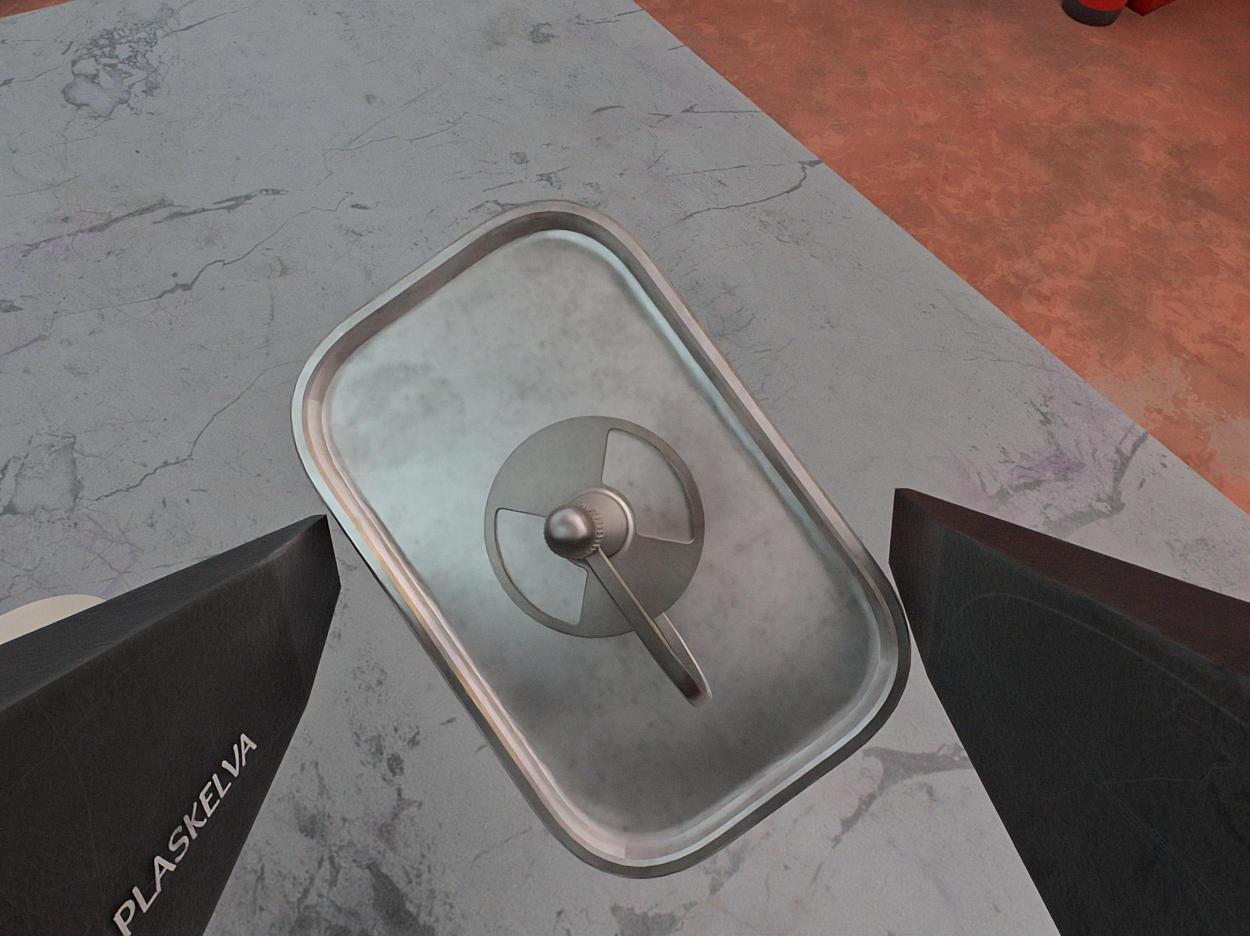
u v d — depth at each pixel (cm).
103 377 45.6
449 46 63.6
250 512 42.1
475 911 33.6
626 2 68.5
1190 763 5.4
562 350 9.9
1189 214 192.9
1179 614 5.9
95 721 6.1
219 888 7.6
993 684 7.6
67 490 42.0
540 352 9.9
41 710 5.6
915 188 191.0
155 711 6.7
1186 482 47.4
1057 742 6.8
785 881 35.0
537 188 56.2
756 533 9.7
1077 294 176.8
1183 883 5.6
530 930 33.4
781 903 34.6
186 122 56.9
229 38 62.0
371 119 58.5
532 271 10.0
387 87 60.5
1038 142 203.1
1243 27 236.6
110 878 6.3
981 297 53.9
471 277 10.0
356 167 55.9
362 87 60.3
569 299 9.9
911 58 217.9
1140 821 6.0
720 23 219.9
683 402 9.8
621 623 9.6
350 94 59.8
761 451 9.7
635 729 9.6
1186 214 192.9
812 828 36.2
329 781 35.7
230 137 56.4
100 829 6.2
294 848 34.3
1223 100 217.5
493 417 9.8
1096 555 7.2
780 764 9.5
